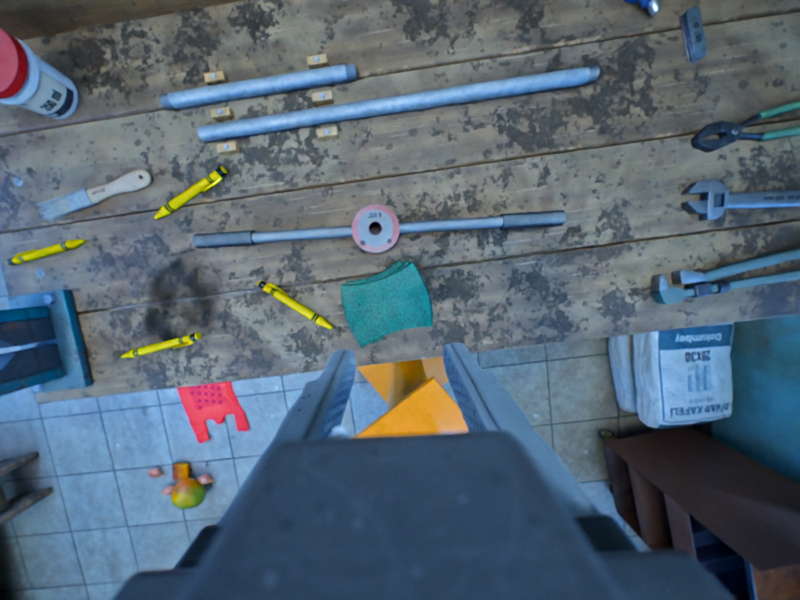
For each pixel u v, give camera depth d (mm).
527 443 70
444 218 419
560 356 1292
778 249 411
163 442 1386
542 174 410
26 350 403
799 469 954
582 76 378
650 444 1138
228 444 1378
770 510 801
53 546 1461
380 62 401
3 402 1389
